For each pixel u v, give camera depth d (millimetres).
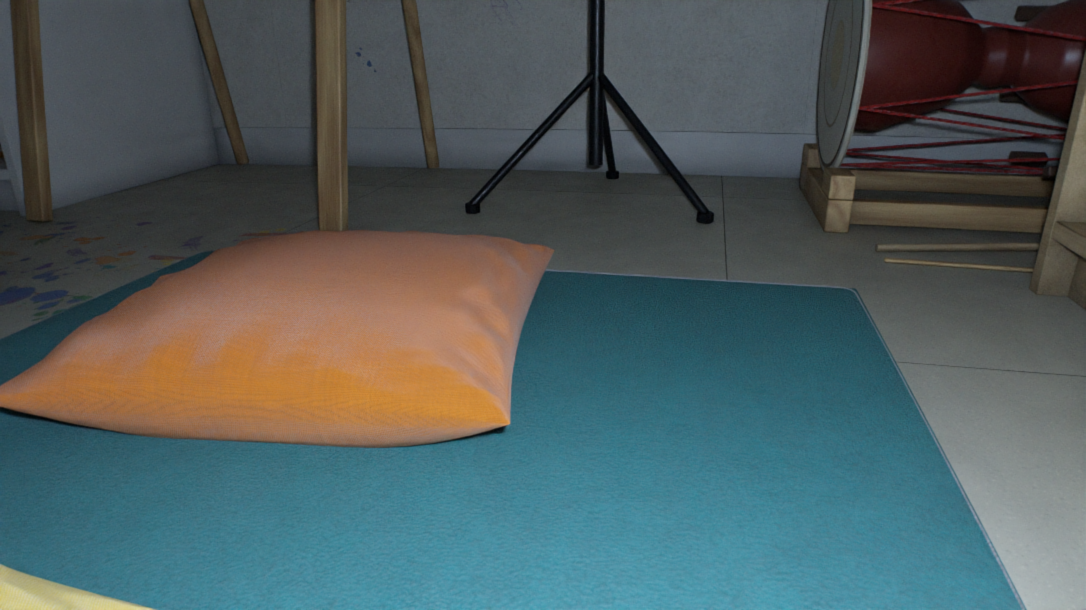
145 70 1303
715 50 1223
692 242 875
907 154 1202
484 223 982
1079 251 606
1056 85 781
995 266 753
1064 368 529
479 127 1375
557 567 334
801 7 1166
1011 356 552
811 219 975
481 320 464
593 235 913
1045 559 335
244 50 1431
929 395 495
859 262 788
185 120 1418
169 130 1377
